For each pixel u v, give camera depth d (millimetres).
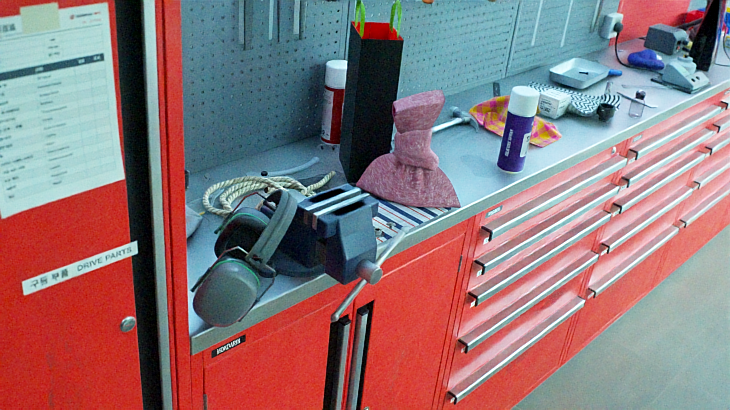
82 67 815
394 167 1536
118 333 1015
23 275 869
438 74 2106
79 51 805
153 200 952
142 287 1036
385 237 1438
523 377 2325
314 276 1303
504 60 2335
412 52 1978
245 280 1109
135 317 1027
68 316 941
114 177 899
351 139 1582
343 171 1679
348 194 1259
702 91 2477
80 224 898
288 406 1409
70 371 980
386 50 1492
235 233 1271
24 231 846
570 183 1931
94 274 945
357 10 1534
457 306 1768
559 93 2119
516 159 1736
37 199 835
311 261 1280
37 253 871
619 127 2096
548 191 1877
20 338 901
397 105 1479
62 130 829
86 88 829
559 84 2385
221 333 1174
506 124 1718
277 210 1126
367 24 1588
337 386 1496
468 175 1723
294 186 1571
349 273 1225
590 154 1970
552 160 1846
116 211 930
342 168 1692
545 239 1993
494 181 1708
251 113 1648
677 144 2503
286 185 1572
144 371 1106
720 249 3495
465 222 1622
